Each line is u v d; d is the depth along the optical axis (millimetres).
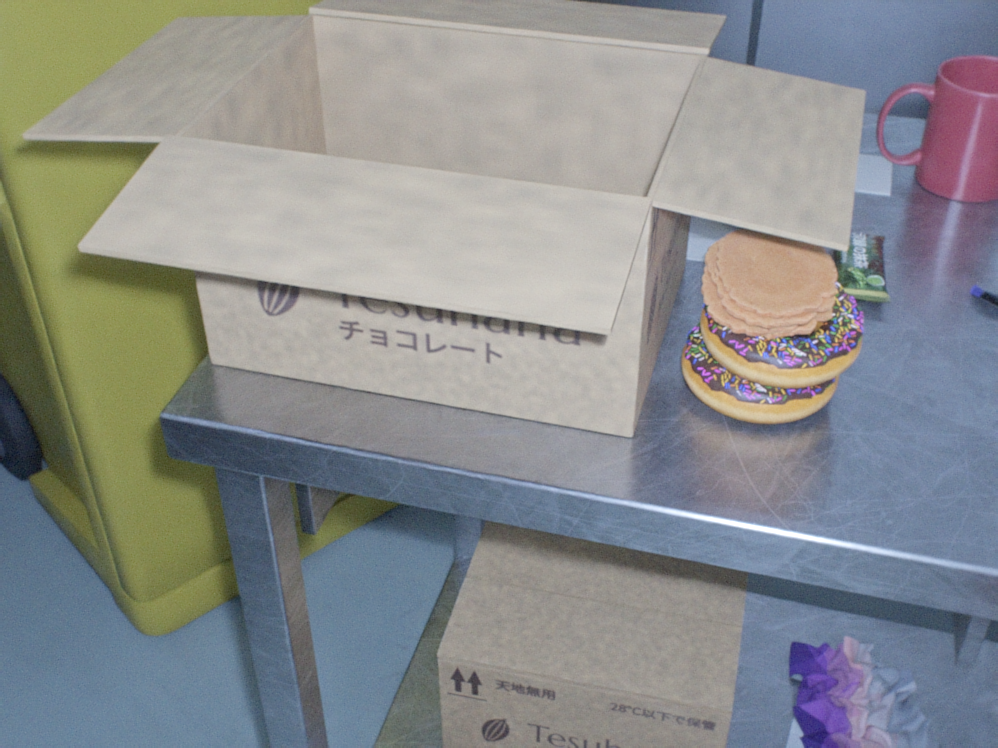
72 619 1777
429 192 688
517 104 903
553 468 760
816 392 780
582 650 1243
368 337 794
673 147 733
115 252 664
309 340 810
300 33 892
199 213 684
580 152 913
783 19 2154
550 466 762
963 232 986
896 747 1336
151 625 1721
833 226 679
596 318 609
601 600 1297
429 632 1495
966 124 987
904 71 2150
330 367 819
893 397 816
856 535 712
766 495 740
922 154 1038
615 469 759
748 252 788
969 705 1405
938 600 712
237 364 841
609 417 777
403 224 669
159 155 726
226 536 1724
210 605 1766
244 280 794
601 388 765
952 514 726
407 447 777
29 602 1803
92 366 1449
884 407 807
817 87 821
